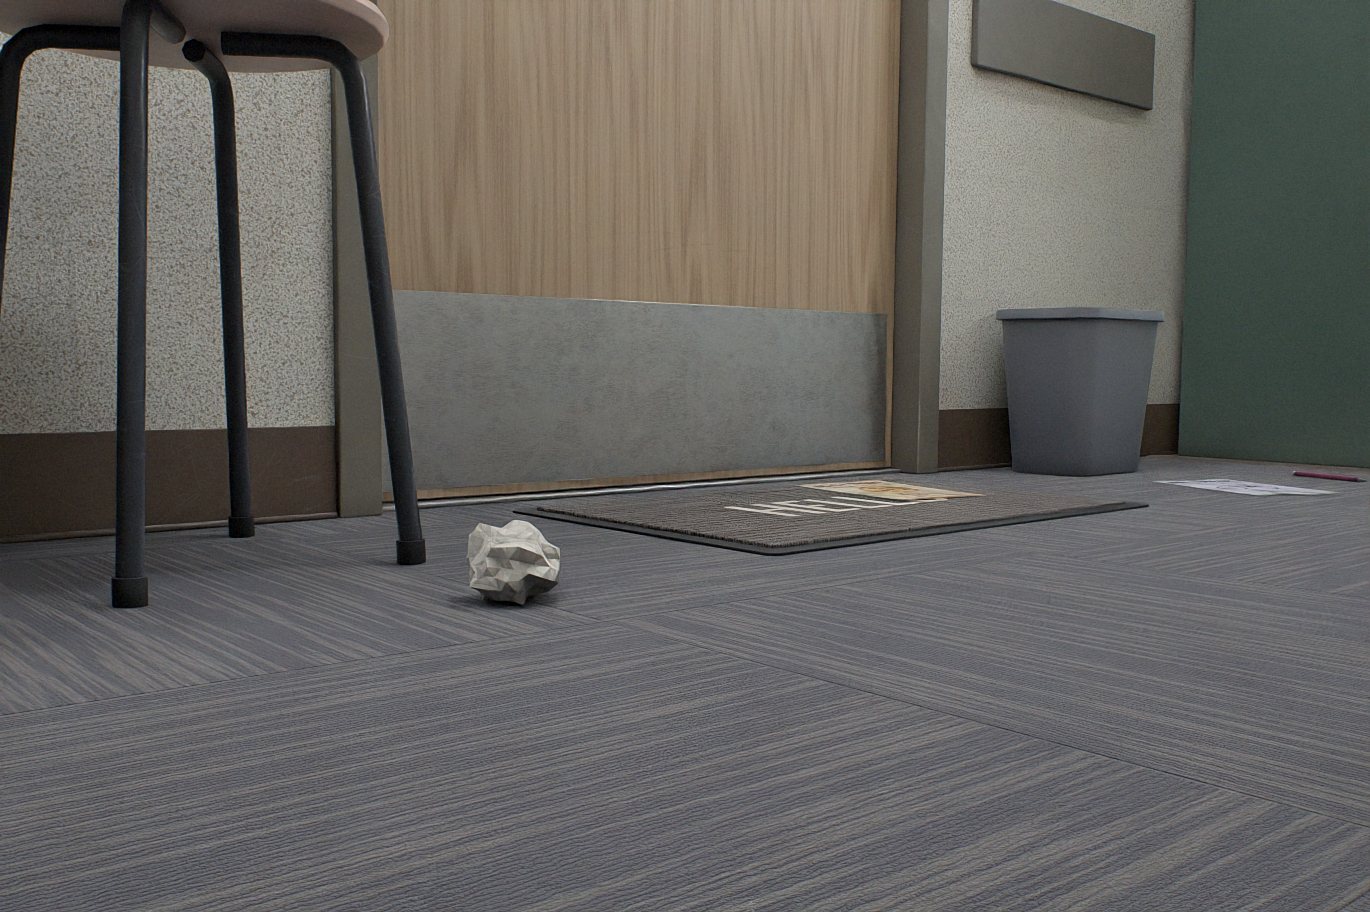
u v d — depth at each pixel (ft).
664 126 5.497
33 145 3.784
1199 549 3.912
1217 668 2.364
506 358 5.050
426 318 4.808
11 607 2.828
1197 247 7.908
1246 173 7.654
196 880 1.359
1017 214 6.971
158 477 4.069
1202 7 7.818
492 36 4.918
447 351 4.876
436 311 4.834
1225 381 7.809
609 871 1.394
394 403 3.432
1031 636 2.628
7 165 3.270
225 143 3.749
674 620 2.756
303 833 1.497
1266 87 7.540
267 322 4.281
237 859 1.418
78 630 2.597
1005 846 1.478
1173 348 8.144
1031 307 7.115
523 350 5.099
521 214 5.056
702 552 3.750
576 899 1.321
